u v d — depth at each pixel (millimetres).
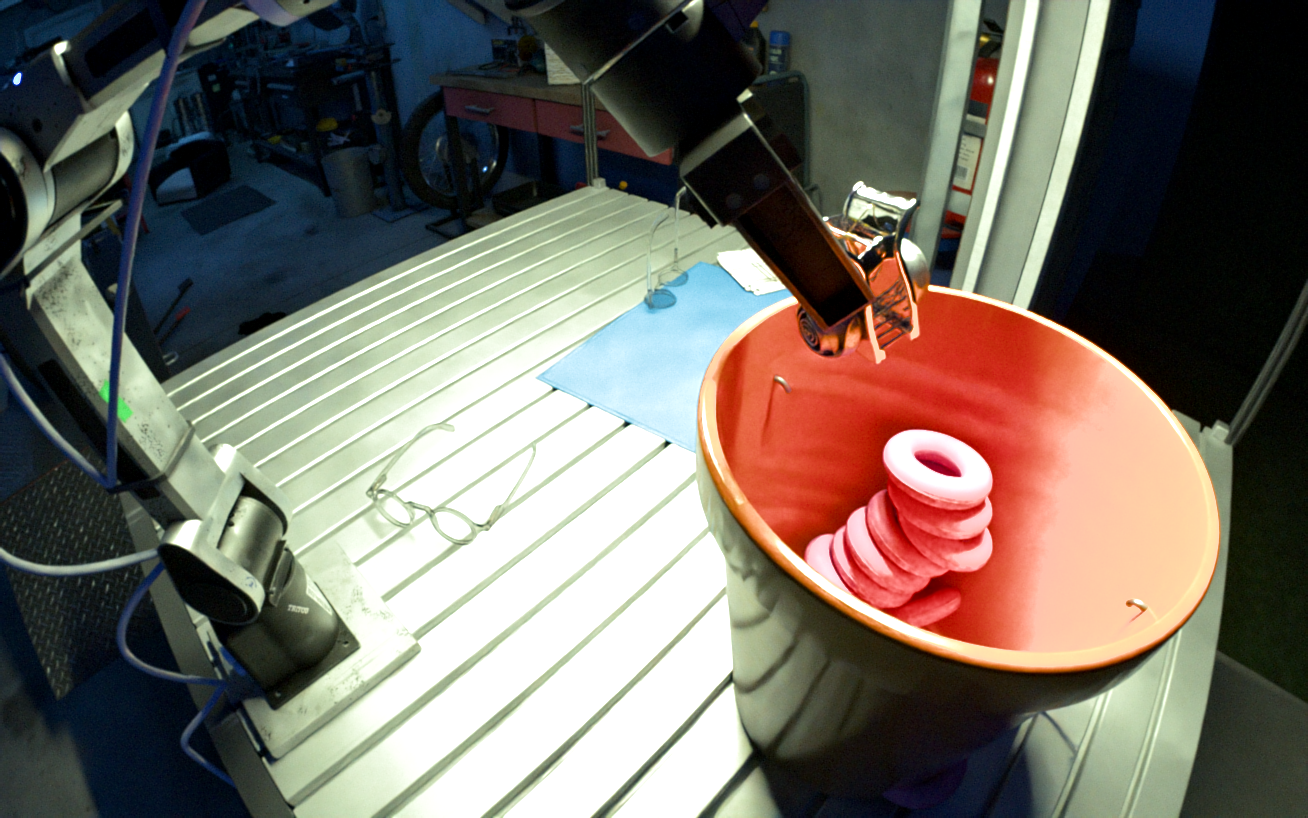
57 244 231
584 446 664
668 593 524
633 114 212
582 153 2927
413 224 3357
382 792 383
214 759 1123
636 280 947
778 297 900
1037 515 374
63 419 1321
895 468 372
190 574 332
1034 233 930
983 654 183
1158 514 266
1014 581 396
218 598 348
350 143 4109
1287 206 1849
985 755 398
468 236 1089
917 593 468
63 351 243
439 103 2787
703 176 173
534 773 405
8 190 168
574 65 206
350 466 640
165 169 4169
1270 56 1584
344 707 430
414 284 954
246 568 358
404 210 3508
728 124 183
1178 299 2381
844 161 2042
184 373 784
